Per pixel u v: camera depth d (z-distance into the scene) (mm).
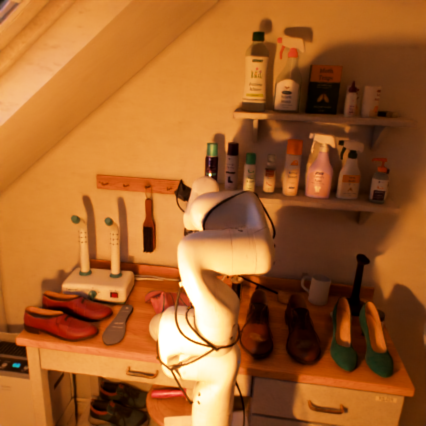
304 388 1237
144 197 1699
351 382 1205
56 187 1742
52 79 996
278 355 1301
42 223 1806
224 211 783
